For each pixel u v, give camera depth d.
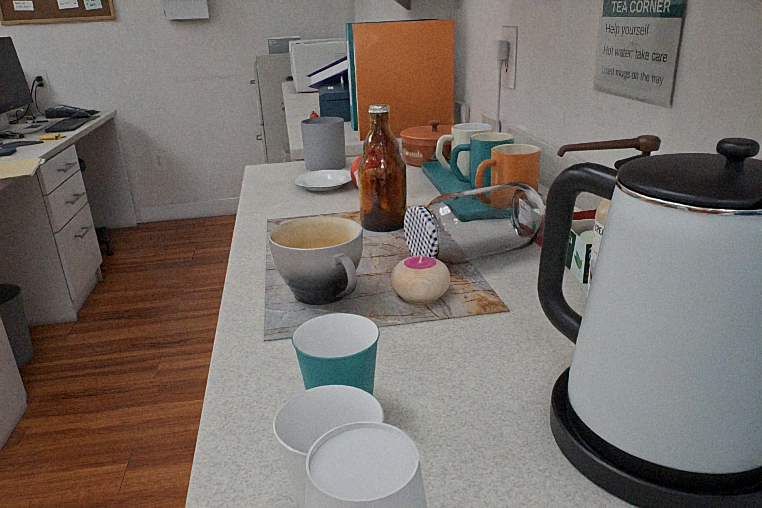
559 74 1.046
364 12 3.192
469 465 0.453
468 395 0.535
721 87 0.664
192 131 3.685
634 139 0.585
